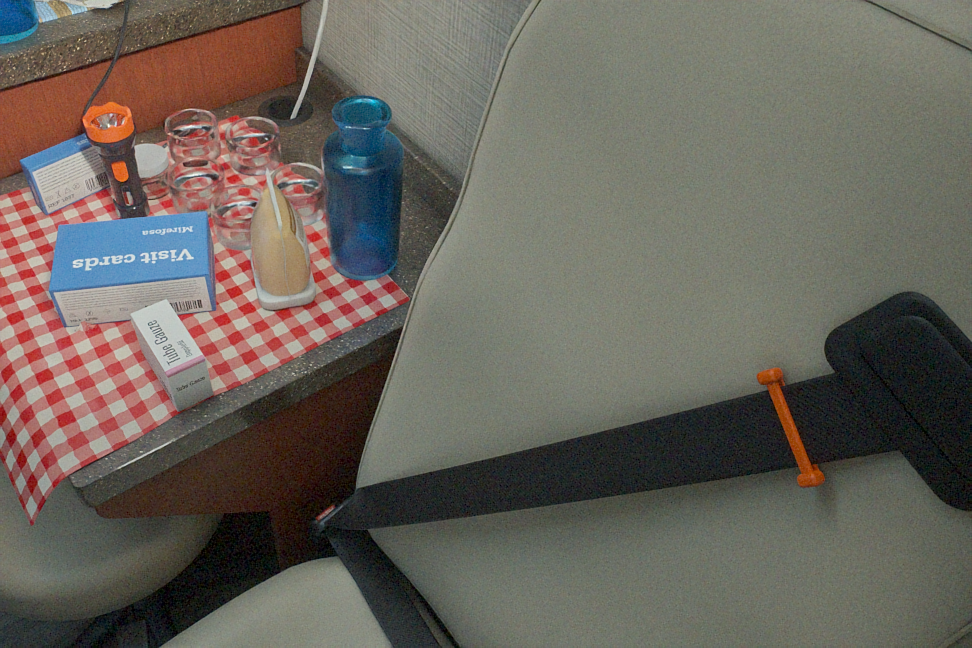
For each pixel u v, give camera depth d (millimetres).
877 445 435
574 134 553
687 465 539
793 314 463
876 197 399
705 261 501
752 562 539
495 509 708
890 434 427
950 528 421
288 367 879
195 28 1072
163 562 977
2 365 874
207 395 843
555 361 646
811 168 422
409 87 1028
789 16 407
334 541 996
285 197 906
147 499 863
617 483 591
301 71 1227
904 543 445
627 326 572
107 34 1008
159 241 916
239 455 913
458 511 753
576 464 626
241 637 911
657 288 539
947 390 392
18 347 882
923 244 387
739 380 507
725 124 455
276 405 877
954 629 436
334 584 961
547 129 571
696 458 532
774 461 487
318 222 1038
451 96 958
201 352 809
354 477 1109
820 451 462
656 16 466
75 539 960
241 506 984
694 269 510
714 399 527
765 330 481
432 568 890
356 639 934
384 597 955
